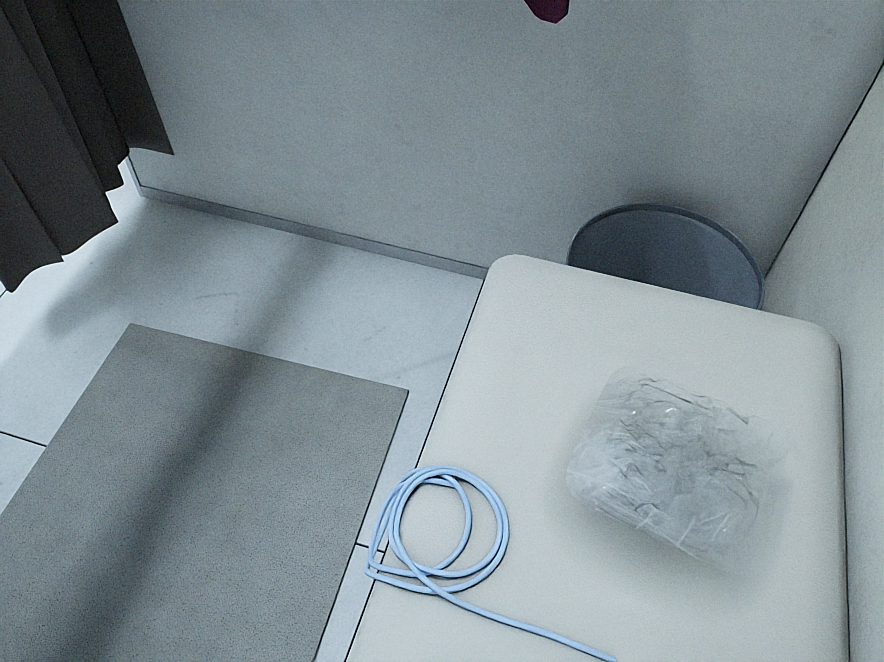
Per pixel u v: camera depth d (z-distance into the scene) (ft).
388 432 3.726
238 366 3.956
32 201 3.560
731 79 2.994
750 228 3.531
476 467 2.052
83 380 3.911
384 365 3.999
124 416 3.759
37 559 3.306
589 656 1.748
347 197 4.208
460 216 4.053
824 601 1.851
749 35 2.838
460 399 2.198
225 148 4.200
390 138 3.776
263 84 3.754
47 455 3.619
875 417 2.085
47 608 3.177
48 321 4.146
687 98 3.115
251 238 4.562
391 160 3.889
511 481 2.024
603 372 2.252
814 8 2.695
